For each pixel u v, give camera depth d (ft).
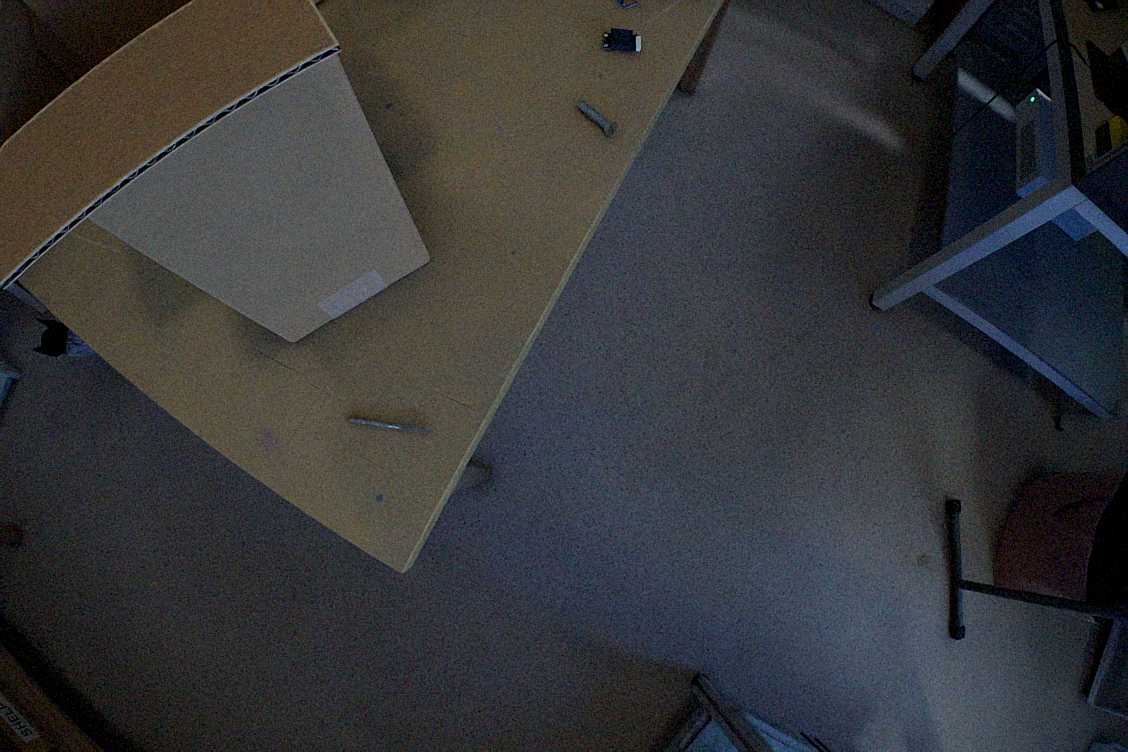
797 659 3.482
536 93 1.417
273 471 1.207
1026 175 3.340
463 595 3.609
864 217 4.211
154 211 0.633
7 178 0.376
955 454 3.783
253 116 0.606
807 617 3.548
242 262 0.865
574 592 3.614
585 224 1.331
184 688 3.404
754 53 4.574
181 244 0.726
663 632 3.549
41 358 3.959
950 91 4.577
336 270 1.083
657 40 1.464
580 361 3.946
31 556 3.578
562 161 1.369
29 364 3.948
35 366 3.944
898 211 4.232
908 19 4.715
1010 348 3.336
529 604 3.597
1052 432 3.805
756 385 3.908
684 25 1.481
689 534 3.692
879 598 3.560
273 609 3.565
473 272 1.305
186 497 3.727
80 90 0.397
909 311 4.035
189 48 0.396
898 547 3.639
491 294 1.294
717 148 4.326
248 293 0.959
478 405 1.240
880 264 4.120
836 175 4.294
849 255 4.133
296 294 1.071
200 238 0.743
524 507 3.736
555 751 3.365
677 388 3.905
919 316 4.027
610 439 3.832
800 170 4.295
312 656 3.498
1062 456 3.756
